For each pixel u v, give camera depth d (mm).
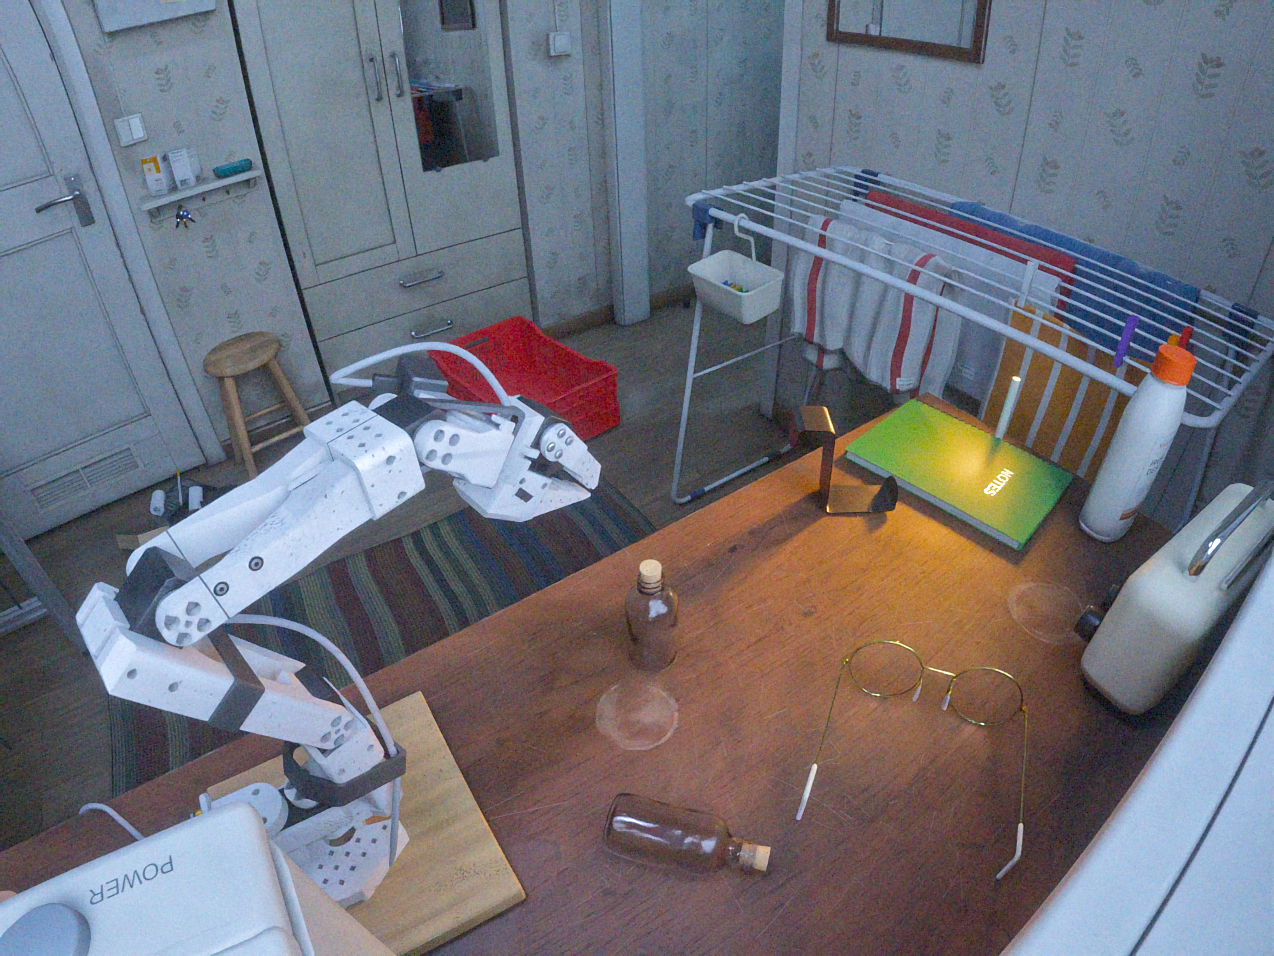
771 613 571
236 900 133
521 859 412
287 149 1904
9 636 1590
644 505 1997
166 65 1543
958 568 602
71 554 1864
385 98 1993
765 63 2701
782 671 524
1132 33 975
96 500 2013
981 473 691
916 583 590
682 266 3025
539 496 406
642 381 2550
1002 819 415
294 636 1622
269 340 1984
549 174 2458
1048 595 570
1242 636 330
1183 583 406
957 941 355
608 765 465
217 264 1926
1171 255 1096
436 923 361
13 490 1809
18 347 1654
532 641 554
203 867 139
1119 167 1111
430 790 431
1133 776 426
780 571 608
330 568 1802
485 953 363
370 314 2350
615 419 2303
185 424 2104
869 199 1382
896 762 457
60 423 1837
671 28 2377
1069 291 1117
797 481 707
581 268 2758
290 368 2246
